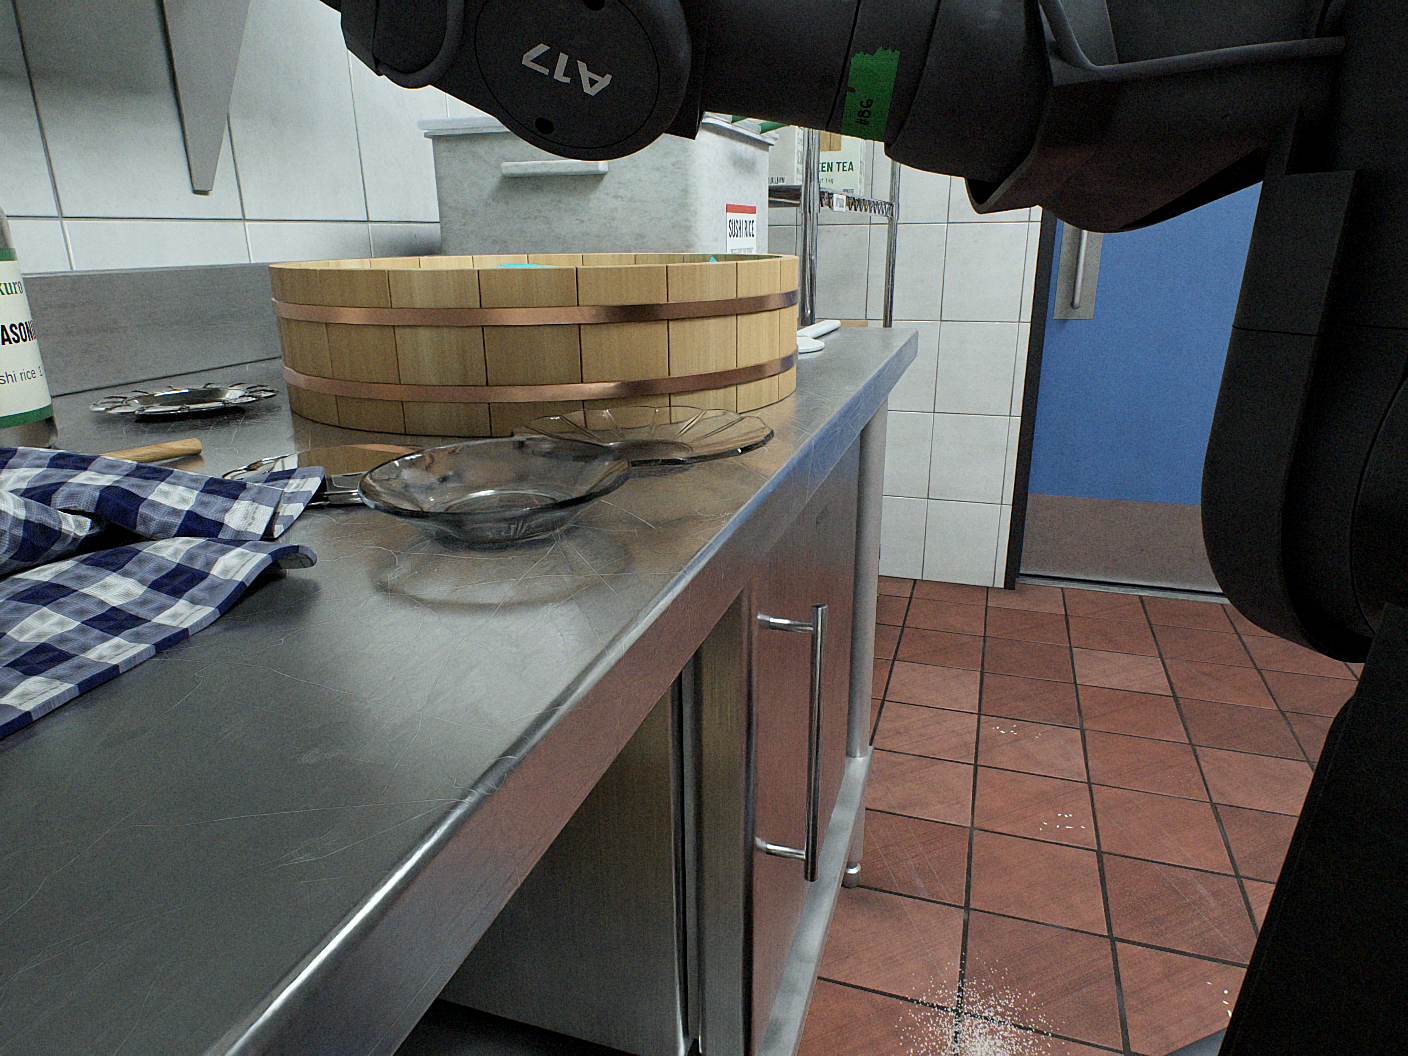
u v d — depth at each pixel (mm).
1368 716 293
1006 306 2388
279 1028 153
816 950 992
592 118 327
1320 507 296
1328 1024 303
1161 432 2468
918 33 306
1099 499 2571
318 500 439
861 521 1240
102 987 156
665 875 748
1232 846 1516
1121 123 301
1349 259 283
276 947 165
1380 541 280
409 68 321
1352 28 267
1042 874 1458
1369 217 275
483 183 1004
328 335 596
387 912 179
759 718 690
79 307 763
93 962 162
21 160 732
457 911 204
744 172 1063
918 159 348
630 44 300
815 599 882
